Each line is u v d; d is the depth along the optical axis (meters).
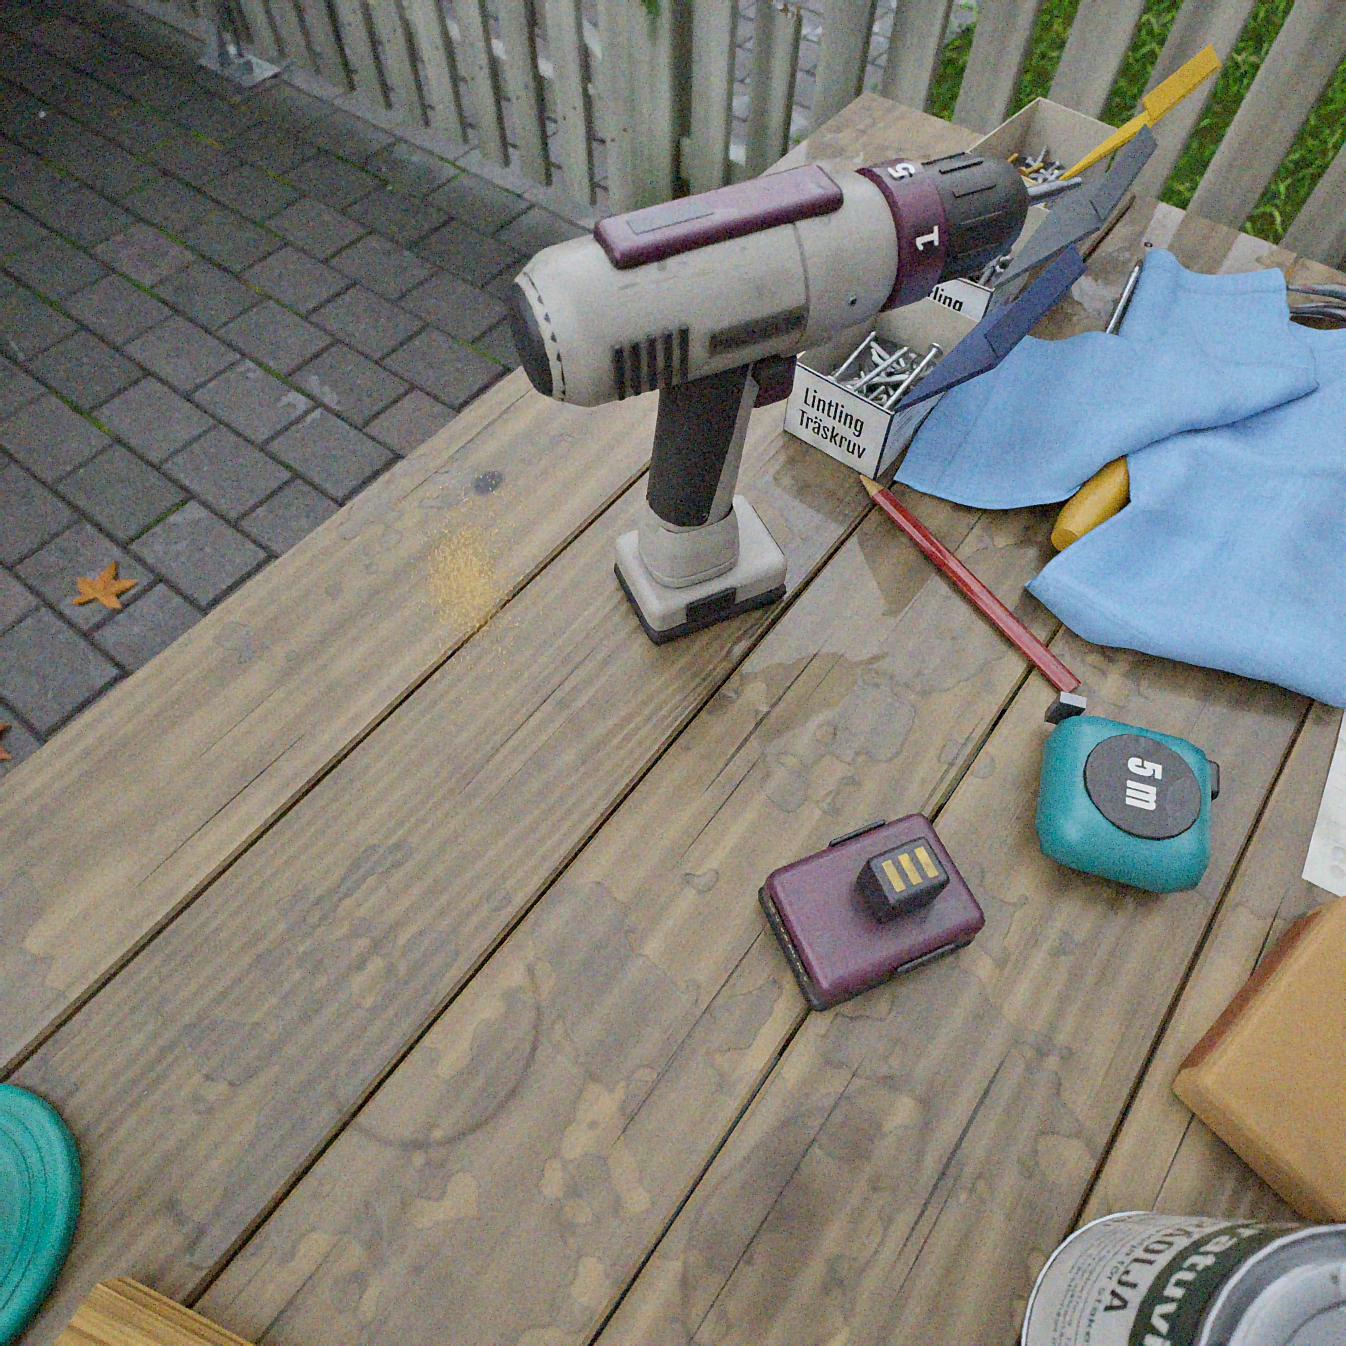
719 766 0.408
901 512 0.478
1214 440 0.476
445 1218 0.317
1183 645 0.420
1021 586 0.461
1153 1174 0.325
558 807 0.397
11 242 1.823
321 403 1.596
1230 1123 0.316
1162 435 0.466
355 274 1.778
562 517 0.484
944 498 0.488
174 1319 0.289
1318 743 0.416
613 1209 0.319
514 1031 0.349
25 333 1.679
